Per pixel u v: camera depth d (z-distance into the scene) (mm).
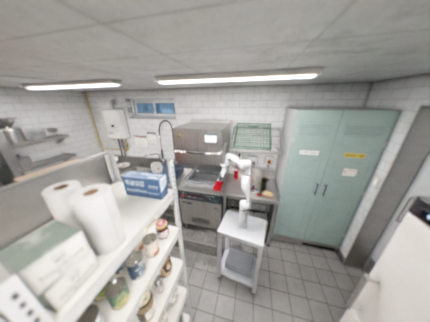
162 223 930
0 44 532
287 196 2043
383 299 683
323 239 2150
